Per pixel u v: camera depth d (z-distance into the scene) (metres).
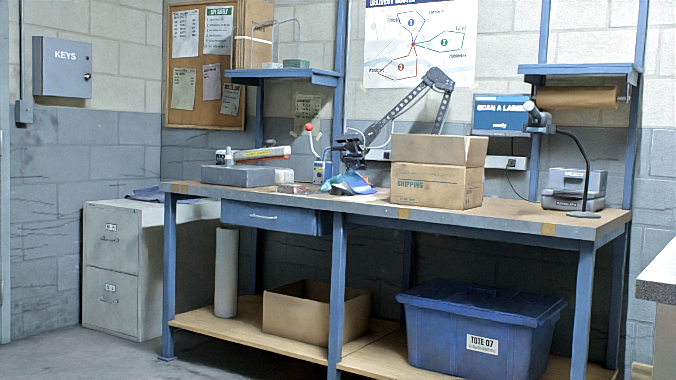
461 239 3.234
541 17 2.932
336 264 2.749
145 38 4.094
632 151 2.771
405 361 2.842
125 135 4.023
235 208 2.996
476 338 2.607
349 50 3.502
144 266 3.543
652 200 2.784
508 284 3.126
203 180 3.233
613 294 2.825
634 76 2.678
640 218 2.811
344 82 3.528
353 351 2.946
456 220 2.432
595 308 2.927
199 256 3.893
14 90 3.406
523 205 2.821
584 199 2.491
